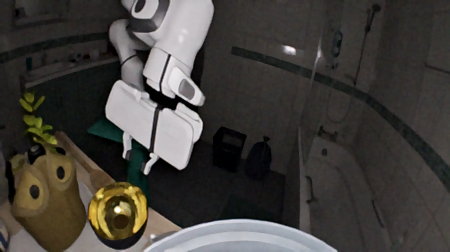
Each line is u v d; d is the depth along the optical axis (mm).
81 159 497
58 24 1246
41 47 1076
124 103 329
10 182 250
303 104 1865
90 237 326
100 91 1647
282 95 1925
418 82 730
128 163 844
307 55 1711
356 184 1326
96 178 459
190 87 308
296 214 1013
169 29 296
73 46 1510
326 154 1730
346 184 1509
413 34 776
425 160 593
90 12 1596
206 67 2187
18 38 845
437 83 538
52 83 1083
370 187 1155
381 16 1272
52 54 1277
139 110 329
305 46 1691
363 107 1609
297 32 1691
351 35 1472
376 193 1058
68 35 1407
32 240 237
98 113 1681
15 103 953
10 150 847
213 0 1919
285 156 2103
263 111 2054
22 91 933
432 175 512
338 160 1701
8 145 911
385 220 850
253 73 1976
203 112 2376
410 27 809
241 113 2158
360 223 1074
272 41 1802
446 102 458
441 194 416
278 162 2157
